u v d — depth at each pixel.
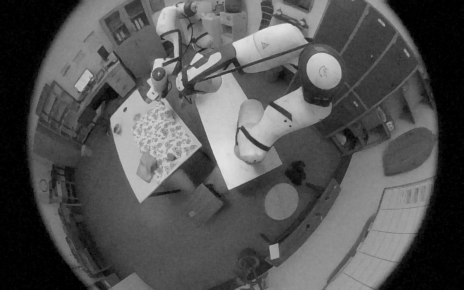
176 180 1.384
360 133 0.988
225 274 0.964
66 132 0.920
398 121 0.411
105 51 0.958
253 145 0.390
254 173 0.740
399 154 0.294
